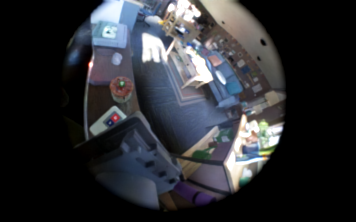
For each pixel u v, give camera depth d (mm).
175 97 1340
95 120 243
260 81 3547
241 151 427
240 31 2693
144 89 1078
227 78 2186
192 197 321
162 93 1225
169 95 1286
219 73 1912
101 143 51
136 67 1168
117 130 55
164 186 53
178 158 649
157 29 2456
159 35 2245
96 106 266
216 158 865
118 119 246
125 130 54
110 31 373
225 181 443
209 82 2086
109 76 352
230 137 845
